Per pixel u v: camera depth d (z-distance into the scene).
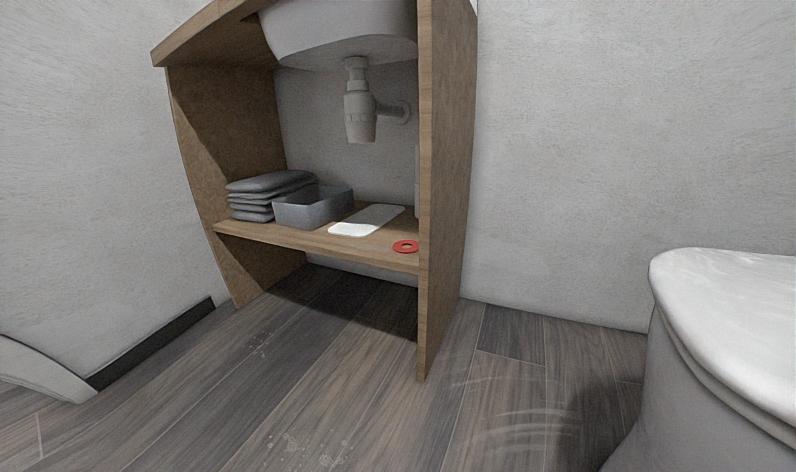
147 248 0.609
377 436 0.482
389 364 0.652
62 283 0.413
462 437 0.474
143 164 0.554
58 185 0.388
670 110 0.413
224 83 0.640
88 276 0.459
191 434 0.441
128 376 0.543
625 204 0.559
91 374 0.465
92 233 0.458
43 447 0.379
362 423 0.508
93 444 0.380
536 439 0.452
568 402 0.517
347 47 0.391
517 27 0.482
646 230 0.558
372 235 0.600
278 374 0.617
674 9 0.338
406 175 0.779
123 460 0.360
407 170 0.770
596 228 0.619
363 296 0.923
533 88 0.537
